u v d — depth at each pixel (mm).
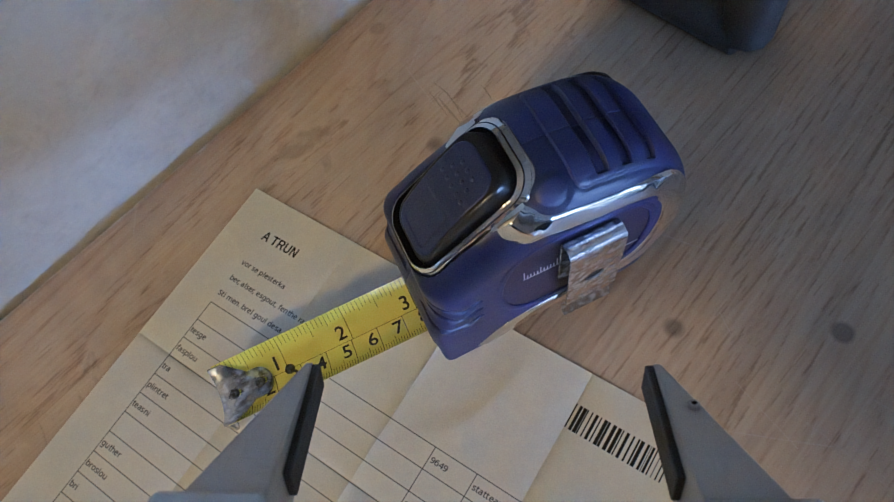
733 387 227
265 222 280
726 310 239
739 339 234
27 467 249
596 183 176
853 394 221
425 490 226
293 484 144
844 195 251
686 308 241
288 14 302
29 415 257
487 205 175
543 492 220
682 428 144
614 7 306
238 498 127
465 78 299
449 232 182
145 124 280
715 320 238
